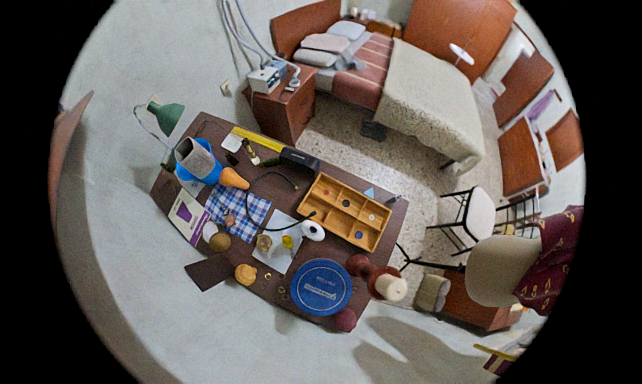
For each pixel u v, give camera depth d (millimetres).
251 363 153
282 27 876
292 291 391
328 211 527
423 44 1677
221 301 308
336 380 162
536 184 627
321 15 1153
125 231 221
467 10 651
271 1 643
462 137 917
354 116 1598
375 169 1404
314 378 160
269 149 607
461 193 1030
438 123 955
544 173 530
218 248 454
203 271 346
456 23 985
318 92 1337
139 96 349
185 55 461
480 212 758
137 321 69
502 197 1285
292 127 1208
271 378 131
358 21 1506
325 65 1095
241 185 527
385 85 999
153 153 549
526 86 733
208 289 321
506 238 249
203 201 538
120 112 285
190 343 119
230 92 863
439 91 1126
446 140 1019
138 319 74
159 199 535
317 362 220
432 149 1486
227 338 191
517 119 1176
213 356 123
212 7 383
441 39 1400
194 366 76
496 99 1796
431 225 1228
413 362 229
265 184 562
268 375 137
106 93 172
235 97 960
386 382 150
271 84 898
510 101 1291
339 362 234
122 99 268
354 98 1183
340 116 1595
